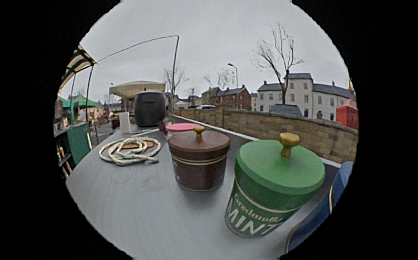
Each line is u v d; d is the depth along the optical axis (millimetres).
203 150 122
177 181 155
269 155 68
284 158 59
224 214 93
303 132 893
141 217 65
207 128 366
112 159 167
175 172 151
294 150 69
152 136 465
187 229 66
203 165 128
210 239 52
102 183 86
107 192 75
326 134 517
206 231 65
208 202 119
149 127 703
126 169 167
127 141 319
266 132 1505
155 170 193
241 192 60
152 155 258
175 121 867
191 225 74
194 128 166
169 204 107
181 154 125
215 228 70
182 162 131
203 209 104
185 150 122
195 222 80
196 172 130
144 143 322
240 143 230
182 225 72
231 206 73
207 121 3285
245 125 1930
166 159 251
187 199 123
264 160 62
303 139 891
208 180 136
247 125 1883
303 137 892
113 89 2657
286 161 54
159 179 164
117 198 77
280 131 1260
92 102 3337
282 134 64
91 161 125
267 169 50
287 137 58
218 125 2674
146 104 649
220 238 52
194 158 122
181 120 678
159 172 188
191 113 4506
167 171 197
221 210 102
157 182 154
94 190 53
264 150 79
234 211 65
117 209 55
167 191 135
